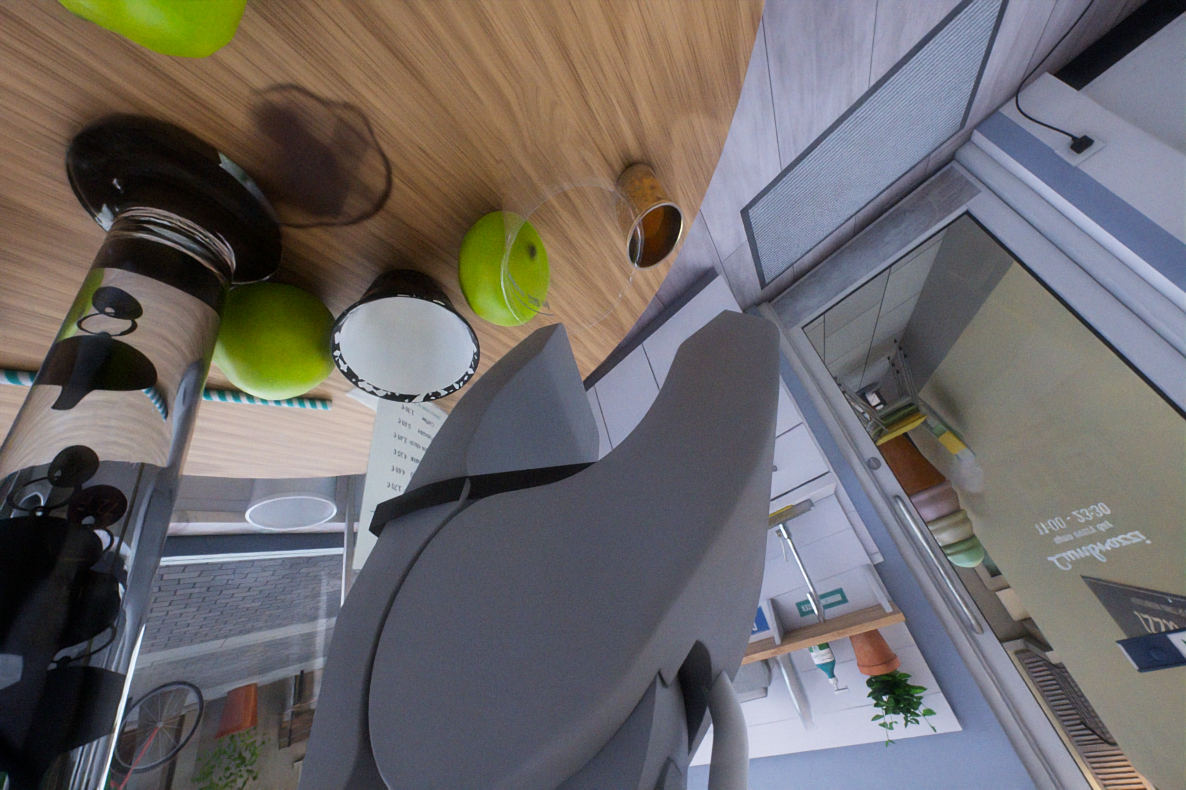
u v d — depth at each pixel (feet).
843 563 4.635
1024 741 3.649
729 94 0.779
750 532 0.227
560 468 0.270
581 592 0.177
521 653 0.169
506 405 0.349
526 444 0.382
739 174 3.977
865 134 4.108
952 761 3.833
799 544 4.986
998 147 4.461
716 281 4.752
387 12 0.523
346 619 0.224
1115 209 3.778
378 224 0.746
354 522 4.089
